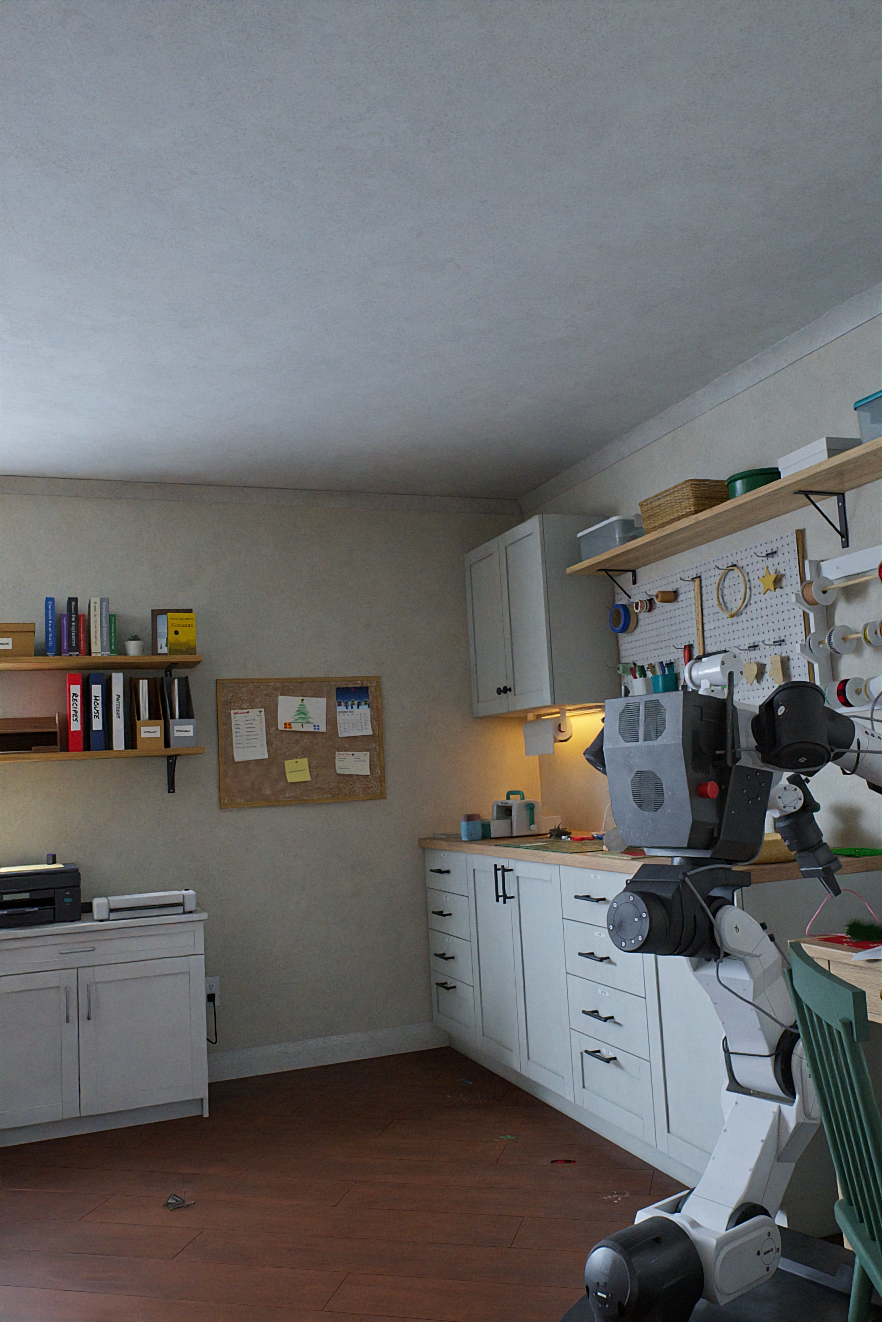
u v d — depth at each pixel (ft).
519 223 8.169
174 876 14.194
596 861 10.609
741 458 11.646
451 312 9.683
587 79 6.498
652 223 8.277
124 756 13.429
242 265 8.597
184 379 10.934
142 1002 12.397
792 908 8.845
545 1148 10.910
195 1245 9.049
